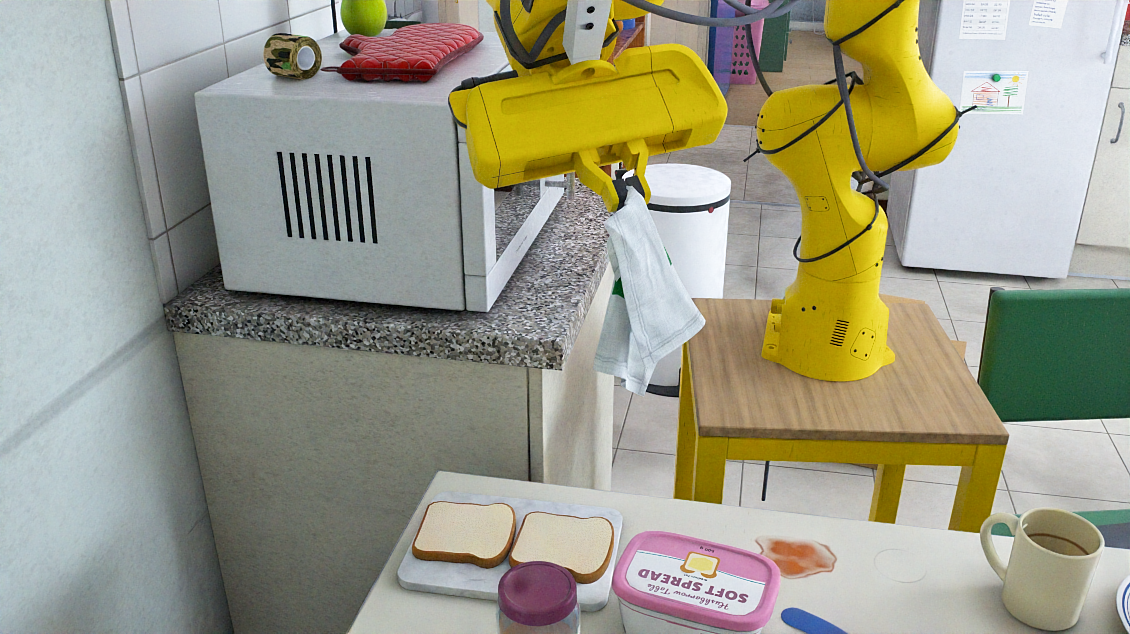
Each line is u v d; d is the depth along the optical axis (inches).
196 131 50.28
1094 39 122.96
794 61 283.53
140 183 46.26
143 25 45.03
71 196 41.74
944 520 90.42
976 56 126.86
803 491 94.70
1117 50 123.04
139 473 48.43
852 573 40.19
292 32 59.54
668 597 34.61
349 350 48.42
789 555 41.21
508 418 48.25
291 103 44.20
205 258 52.26
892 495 65.76
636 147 28.58
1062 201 132.52
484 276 46.11
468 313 48.08
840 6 45.29
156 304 48.71
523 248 52.83
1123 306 56.87
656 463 99.09
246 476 53.42
